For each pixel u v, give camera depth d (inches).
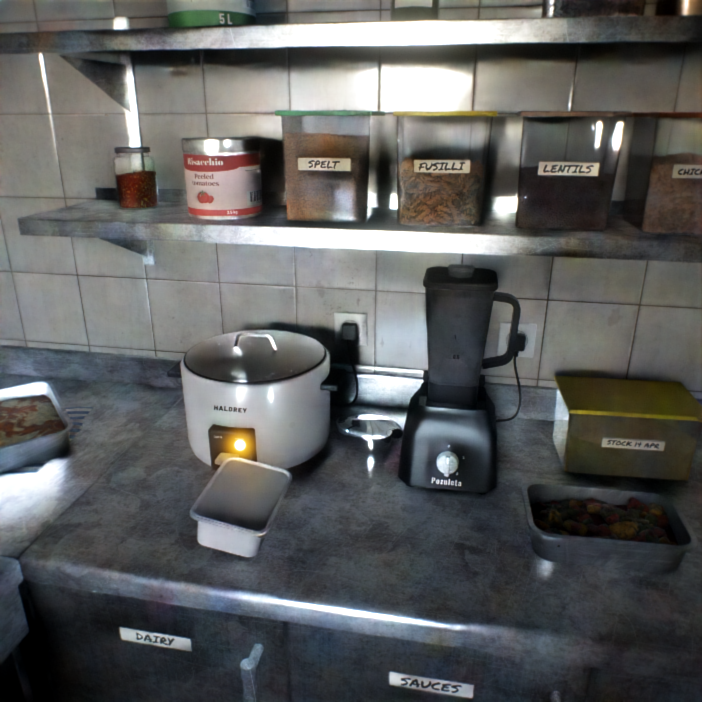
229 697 40.96
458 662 35.99
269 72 52.11
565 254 41.40
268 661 38.99
